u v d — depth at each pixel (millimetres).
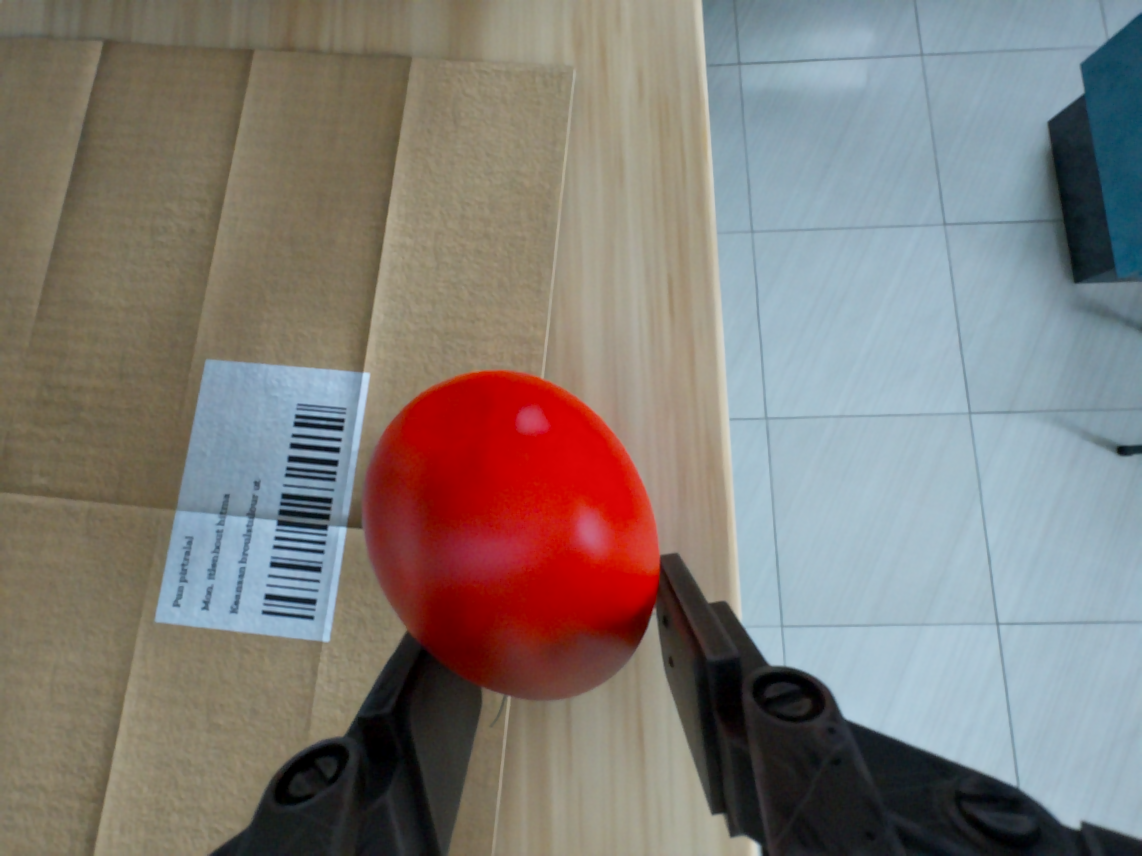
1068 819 906
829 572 980
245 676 123
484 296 134
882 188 1084
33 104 147
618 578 69
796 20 1147
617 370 134
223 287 137
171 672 123
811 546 988
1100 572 961
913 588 970
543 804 120
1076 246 1032
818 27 1143
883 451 1008
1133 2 1121
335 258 137
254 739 120
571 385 134
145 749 121
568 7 150
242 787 119
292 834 54
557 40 148
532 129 140
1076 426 1000
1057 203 1064
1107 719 926
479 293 134
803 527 994
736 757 64
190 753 121
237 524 128
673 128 143
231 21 154
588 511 64
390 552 62
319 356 133
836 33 1139
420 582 61
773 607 976
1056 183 1070
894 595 970
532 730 123
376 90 143
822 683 64
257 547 127
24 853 119
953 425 1010
